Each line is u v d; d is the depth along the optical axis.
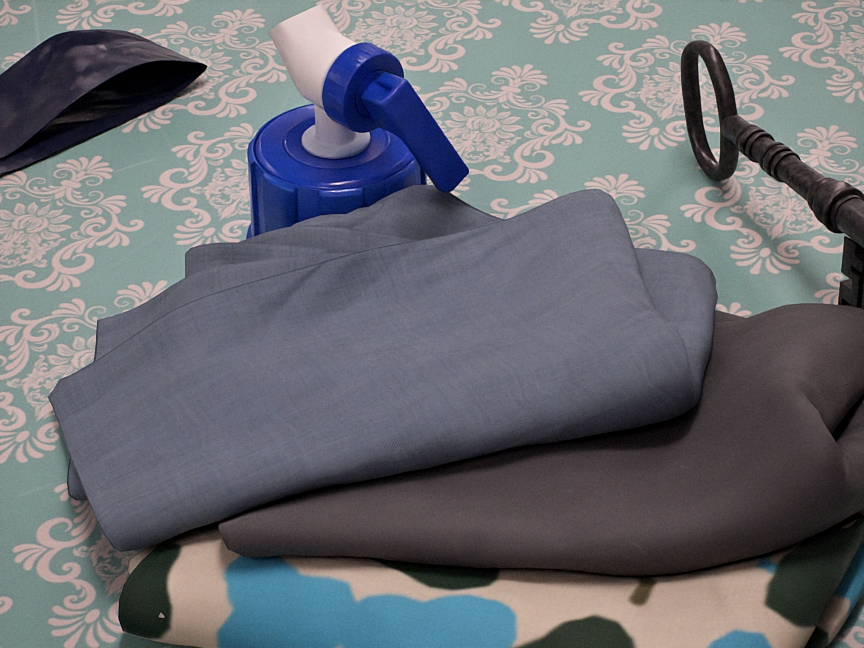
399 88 0.825
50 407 0.816
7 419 0.811
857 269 0.829
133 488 0.731
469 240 0.830
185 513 0.719
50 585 0.739
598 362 0.731
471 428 0.722
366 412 0.731
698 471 0.711
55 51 0.997
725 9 1.051
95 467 0.755
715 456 0.713
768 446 0.692
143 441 0.754
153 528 0.720
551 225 0.831
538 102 0.985
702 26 1.038
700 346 0.769
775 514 0.681
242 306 0.808
